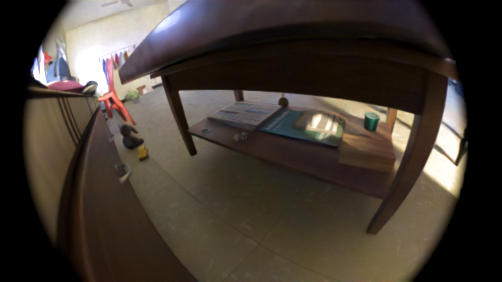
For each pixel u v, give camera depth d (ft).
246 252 1.095
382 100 0.593
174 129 3.639
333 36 0.711
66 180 0.198
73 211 0.175
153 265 0.399
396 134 1.923
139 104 8.402
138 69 0.848
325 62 0.715
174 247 1.169
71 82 1.019
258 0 0.257
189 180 2.006
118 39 10.391
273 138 1.716
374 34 0.227
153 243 0.682
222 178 1.956
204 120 2.522
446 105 2.188
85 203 0.218
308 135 1.595
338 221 1.145
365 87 0.631
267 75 0.990
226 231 1.305
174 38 0.480
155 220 1.460
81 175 0.297
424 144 0.450
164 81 1.911
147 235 0.704
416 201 0.901
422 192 0.932
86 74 8.950
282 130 1.777
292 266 0.912
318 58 0.729
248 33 0.321
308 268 0.861
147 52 0.664
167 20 0.455
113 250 0.232
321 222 1.193
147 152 2.673
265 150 1.554
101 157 0.802
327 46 0.542
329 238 1.034
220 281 0.876
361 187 0.921
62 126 0.290
